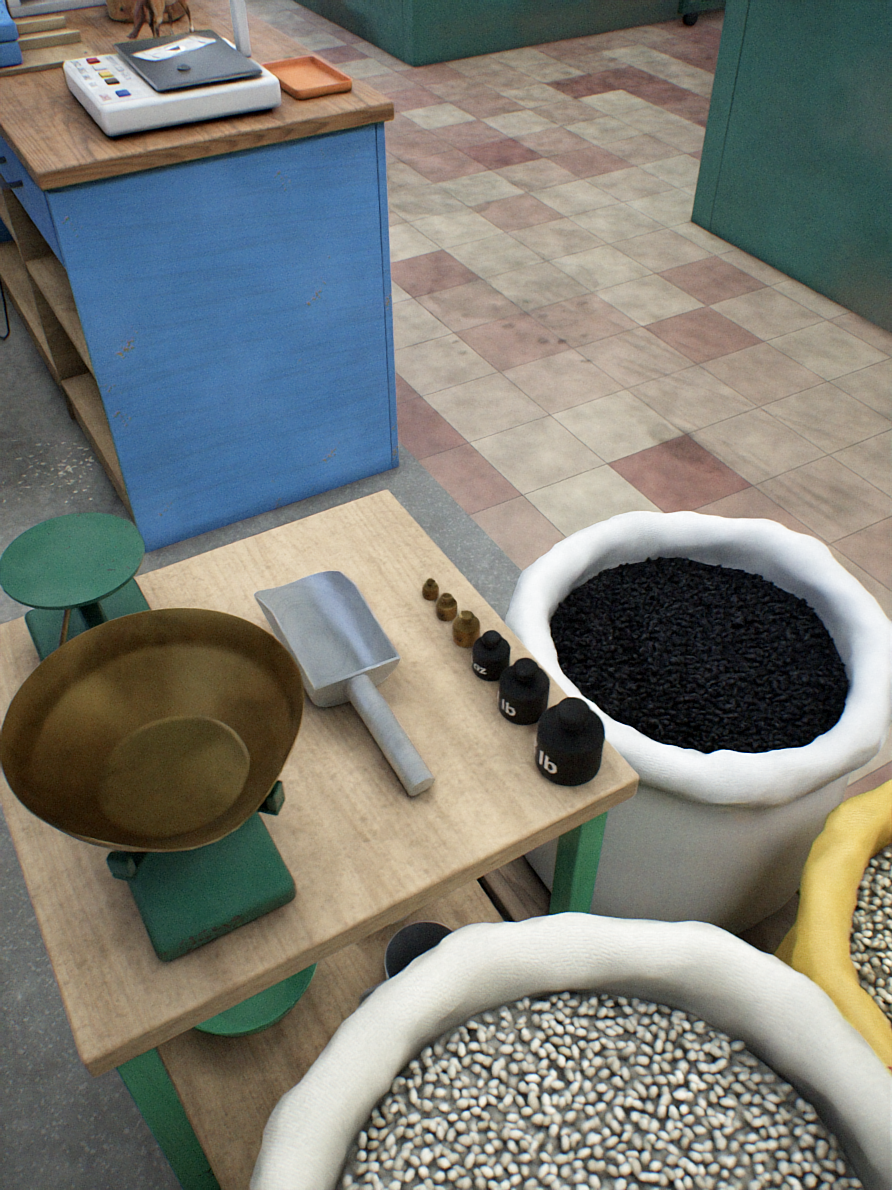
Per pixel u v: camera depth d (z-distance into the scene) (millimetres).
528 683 895
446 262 3345
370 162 2005
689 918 1247
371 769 876
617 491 2453
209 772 718
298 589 983
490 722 913
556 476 2498
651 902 1226
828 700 1172
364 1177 667
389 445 2474
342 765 879
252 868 768
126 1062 755
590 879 985
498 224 3556
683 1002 746
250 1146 1105
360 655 947
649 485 2470
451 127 4251
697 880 1196
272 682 725
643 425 2655
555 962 739
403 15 4746
